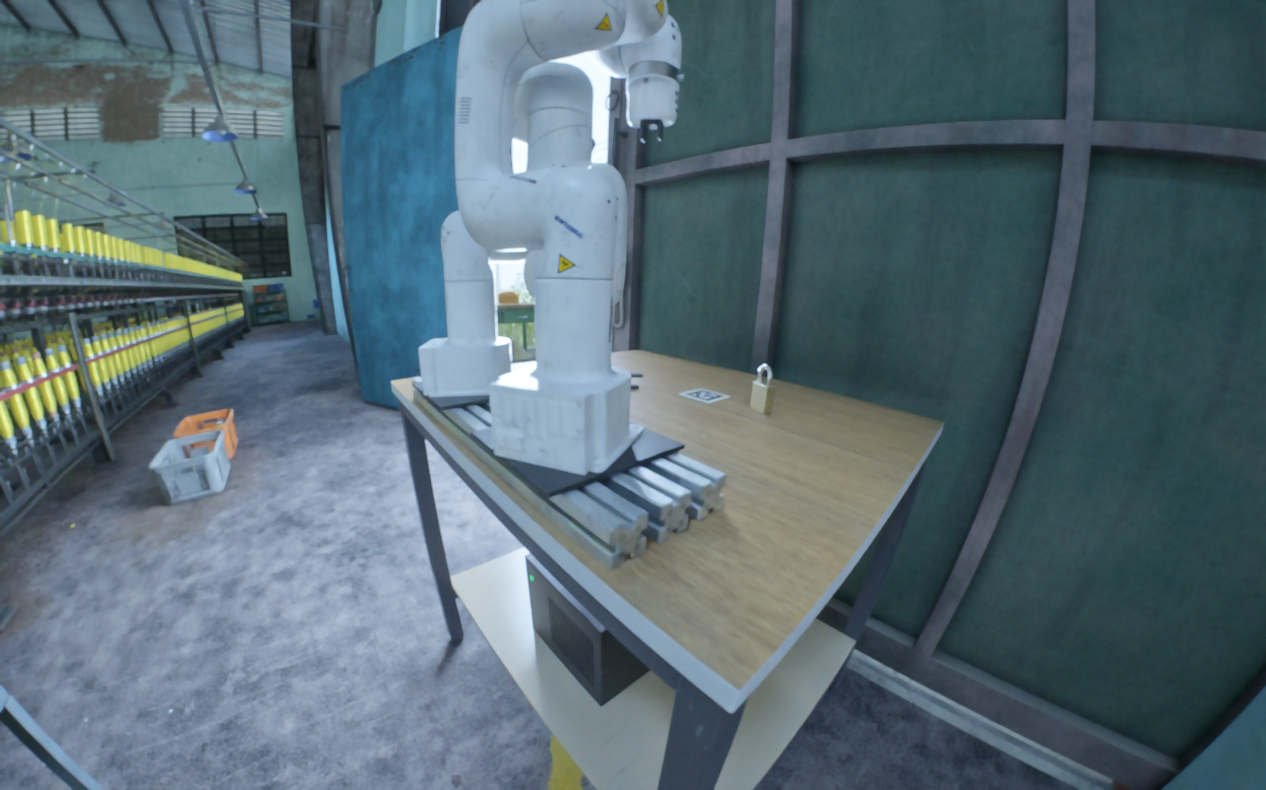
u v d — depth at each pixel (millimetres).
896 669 961
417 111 2244
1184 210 400
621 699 754
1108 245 517
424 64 2115
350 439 2549
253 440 2418
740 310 1196
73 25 4583
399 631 1118
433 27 2266
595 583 301
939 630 861
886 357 911
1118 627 574
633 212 1364
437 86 2131
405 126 2317
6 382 977
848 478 469
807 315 1043
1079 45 420
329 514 1683
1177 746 449
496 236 372
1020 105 559
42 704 533
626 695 764
